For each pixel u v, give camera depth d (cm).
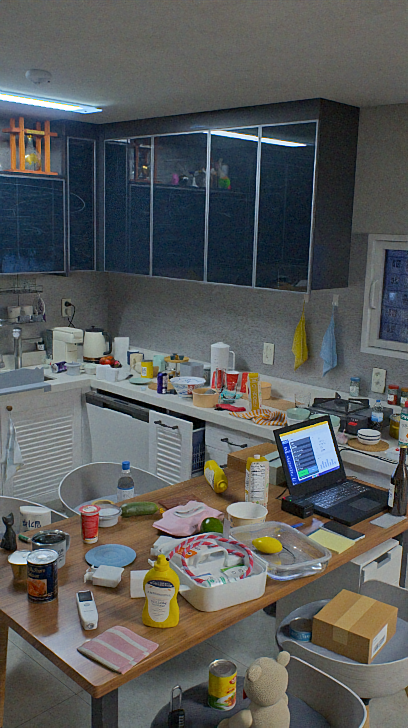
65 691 269.0
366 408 345.8
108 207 436.1
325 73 270.9
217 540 221.1
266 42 227.2
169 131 391.5
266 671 168.5
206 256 382.5
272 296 397.4
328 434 289.0
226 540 215.8
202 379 391.4
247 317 412.3
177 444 365.8
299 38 221.1
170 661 289.2
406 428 306.0
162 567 180.1
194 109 367.1
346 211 350.6
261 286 358.3
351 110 340.5
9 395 388.1
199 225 383.6
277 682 168.1
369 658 208.7
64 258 430.4
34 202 409.7
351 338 364.3
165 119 392.6
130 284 482.7
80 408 427.4
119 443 408.6
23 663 285.1
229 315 422.0
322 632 216.5
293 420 326.7
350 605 225.0
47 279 463.6
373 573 254.0
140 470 338.0
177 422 363.3
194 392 375.1
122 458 410.5
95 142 433.7
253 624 317.7
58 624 183.2
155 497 269.2
